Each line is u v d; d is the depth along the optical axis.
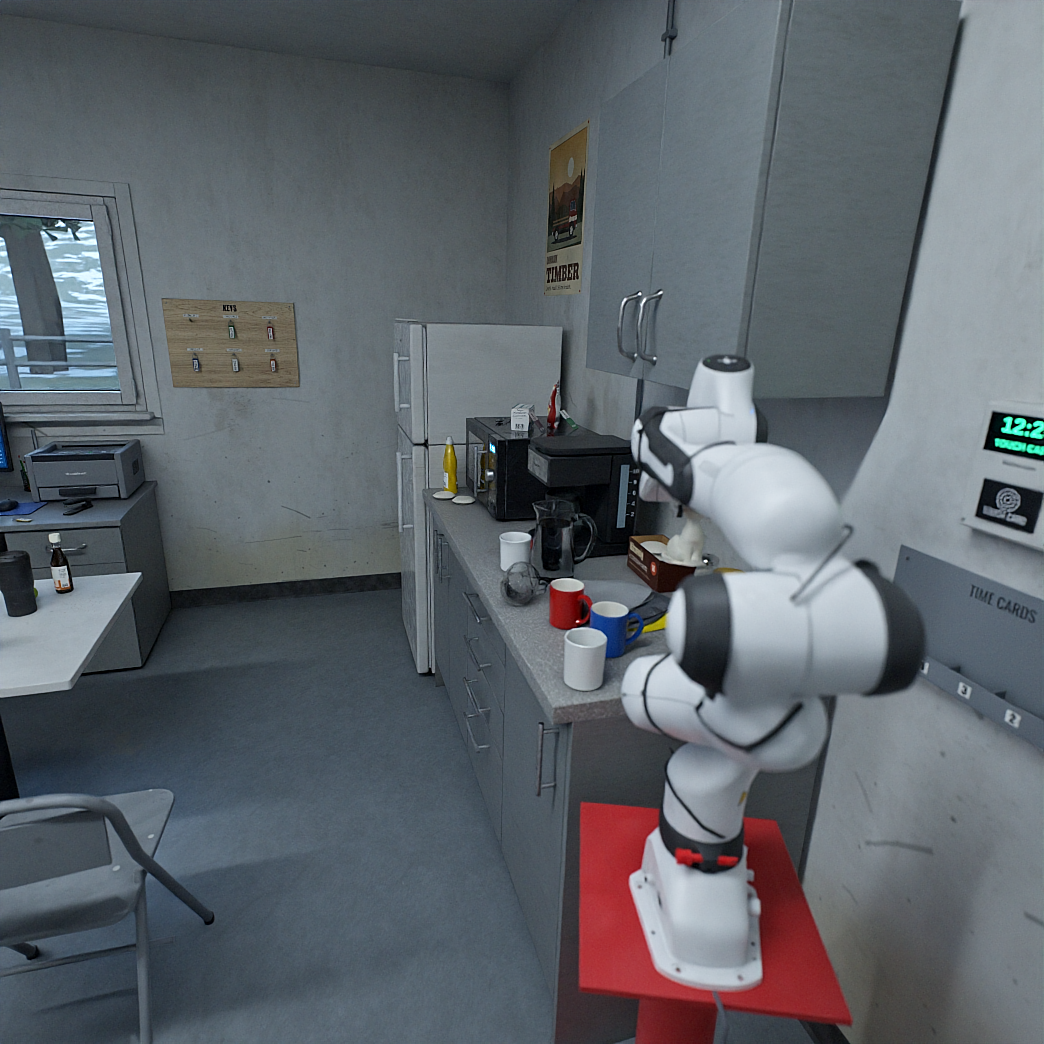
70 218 2.994
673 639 0.602
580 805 1.280
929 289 1.134
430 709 2.756
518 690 1.568
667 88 1.256
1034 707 1.005
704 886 0.897
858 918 1.384
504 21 2.644
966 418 1.083
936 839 1.189
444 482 2.591
